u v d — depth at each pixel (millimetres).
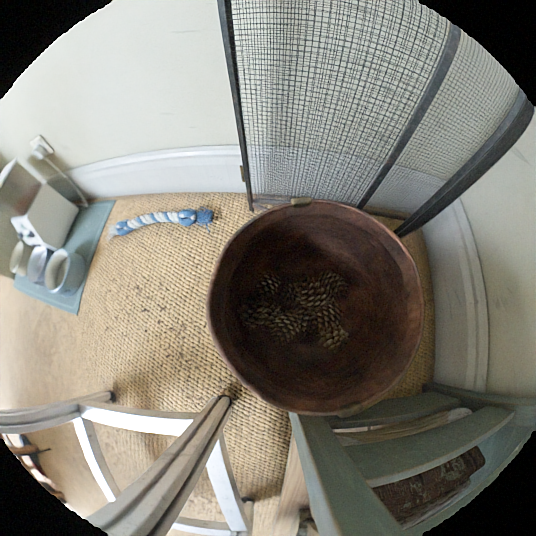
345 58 190
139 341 435
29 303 463
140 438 346
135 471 302
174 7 92
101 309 461
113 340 434
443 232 426
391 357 206
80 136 329
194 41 172
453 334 354
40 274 450
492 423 106
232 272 288
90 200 600
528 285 167
